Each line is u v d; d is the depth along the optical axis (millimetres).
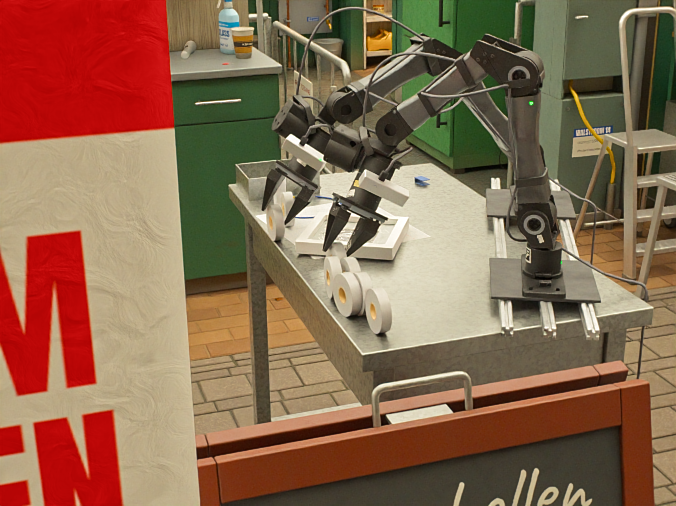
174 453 868
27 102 734
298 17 8449
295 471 1160
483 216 2282
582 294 1797
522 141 1768
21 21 714
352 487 1192
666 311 3865
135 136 766
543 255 1823
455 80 1766
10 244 764
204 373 3441
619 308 1803
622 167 4718
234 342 3661
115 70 746
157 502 879
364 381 1788
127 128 763
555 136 4566
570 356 1835
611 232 4696
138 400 841
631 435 1291
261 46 4244
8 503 835
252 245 2538
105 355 818
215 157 3874
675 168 4432
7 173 746
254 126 3881
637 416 1291
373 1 8601
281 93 7645
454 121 5489
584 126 4549
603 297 1850
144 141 770
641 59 4536
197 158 3853
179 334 832
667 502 2721
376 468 1190
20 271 773
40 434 823
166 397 848
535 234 1806
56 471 839
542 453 1264
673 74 4494
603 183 4683
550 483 1273
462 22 5312
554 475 1273
